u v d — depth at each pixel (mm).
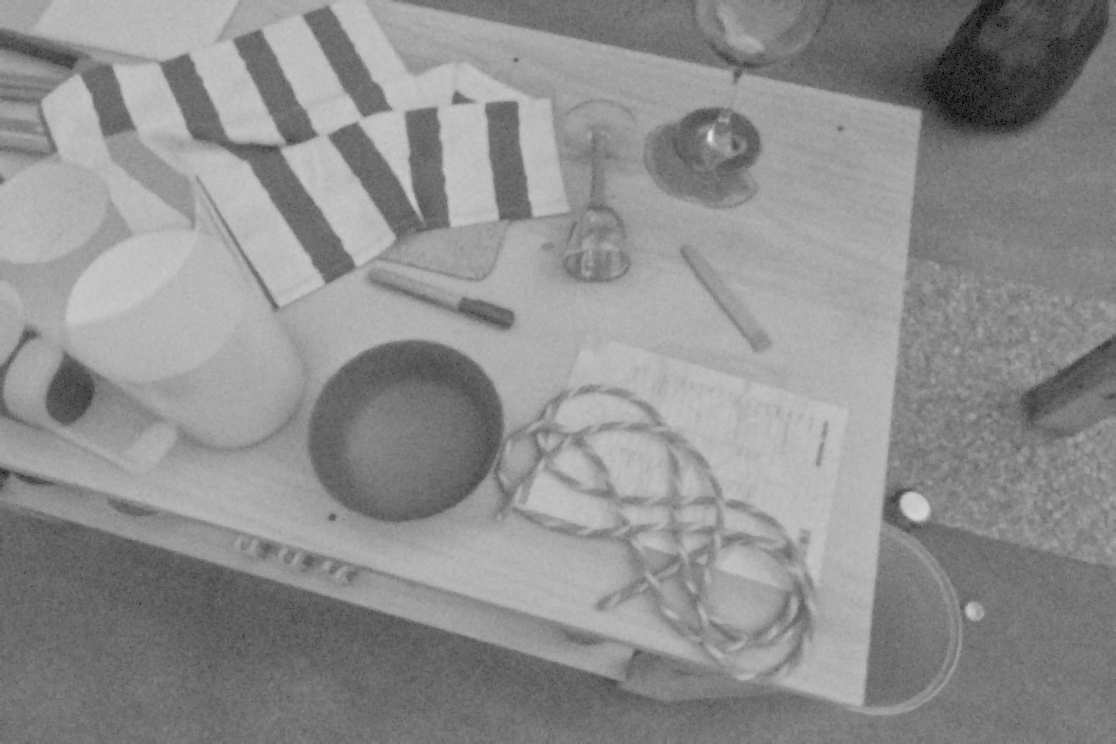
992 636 1329
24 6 818
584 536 590
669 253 698
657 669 803
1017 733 1265
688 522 582
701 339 662
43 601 1333
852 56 1897
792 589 574
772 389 642
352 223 697
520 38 808
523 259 694
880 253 701
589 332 664
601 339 660
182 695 1274
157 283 510
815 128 762
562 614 565
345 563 594
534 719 1265
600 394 638
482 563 580
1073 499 1432
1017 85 1644
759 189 730
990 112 1720
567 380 644
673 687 920
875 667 1241
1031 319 1591
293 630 1319
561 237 704
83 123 722
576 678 1292
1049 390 1459
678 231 709
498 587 573
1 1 821
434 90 760
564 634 1131
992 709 1280
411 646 1310
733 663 553
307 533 588
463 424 617
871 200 726
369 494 584
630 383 643
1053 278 1635
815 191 730
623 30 1924
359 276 684
